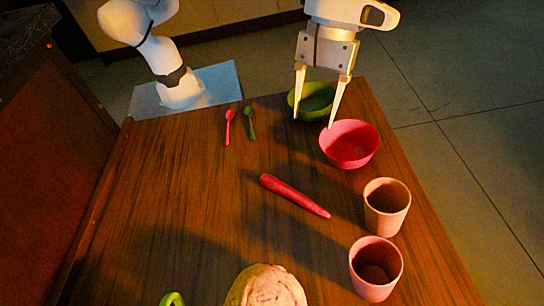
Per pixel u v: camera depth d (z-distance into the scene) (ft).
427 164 4.183
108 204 2.277
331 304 1.534
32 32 1.922
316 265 1.684
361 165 1.995
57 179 1.996
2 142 1.671
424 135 4.551
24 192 1.745
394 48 6.311
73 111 2.262
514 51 5.534
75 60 8.700
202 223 2.011
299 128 2.480
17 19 1.968
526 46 5.571
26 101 1.873
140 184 2.362
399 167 2.038
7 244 1.593
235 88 3.770
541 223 3.370
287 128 2.506
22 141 1.794
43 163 1.911
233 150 2.440
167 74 3.387
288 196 1.978
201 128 2.709
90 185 2.293
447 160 4.170
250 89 6.222
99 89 7.375
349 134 2.223
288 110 2.665
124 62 8.175
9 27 1.874
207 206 2.100
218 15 7.441
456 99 4.954
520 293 2.952
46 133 1.978
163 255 1.898
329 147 2.206
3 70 1.674
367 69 5.972
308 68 6.374
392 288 1.384
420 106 4.993
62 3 6.935
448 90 5.136
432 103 4.991
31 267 1.701
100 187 2.314
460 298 1.451
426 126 4.668
